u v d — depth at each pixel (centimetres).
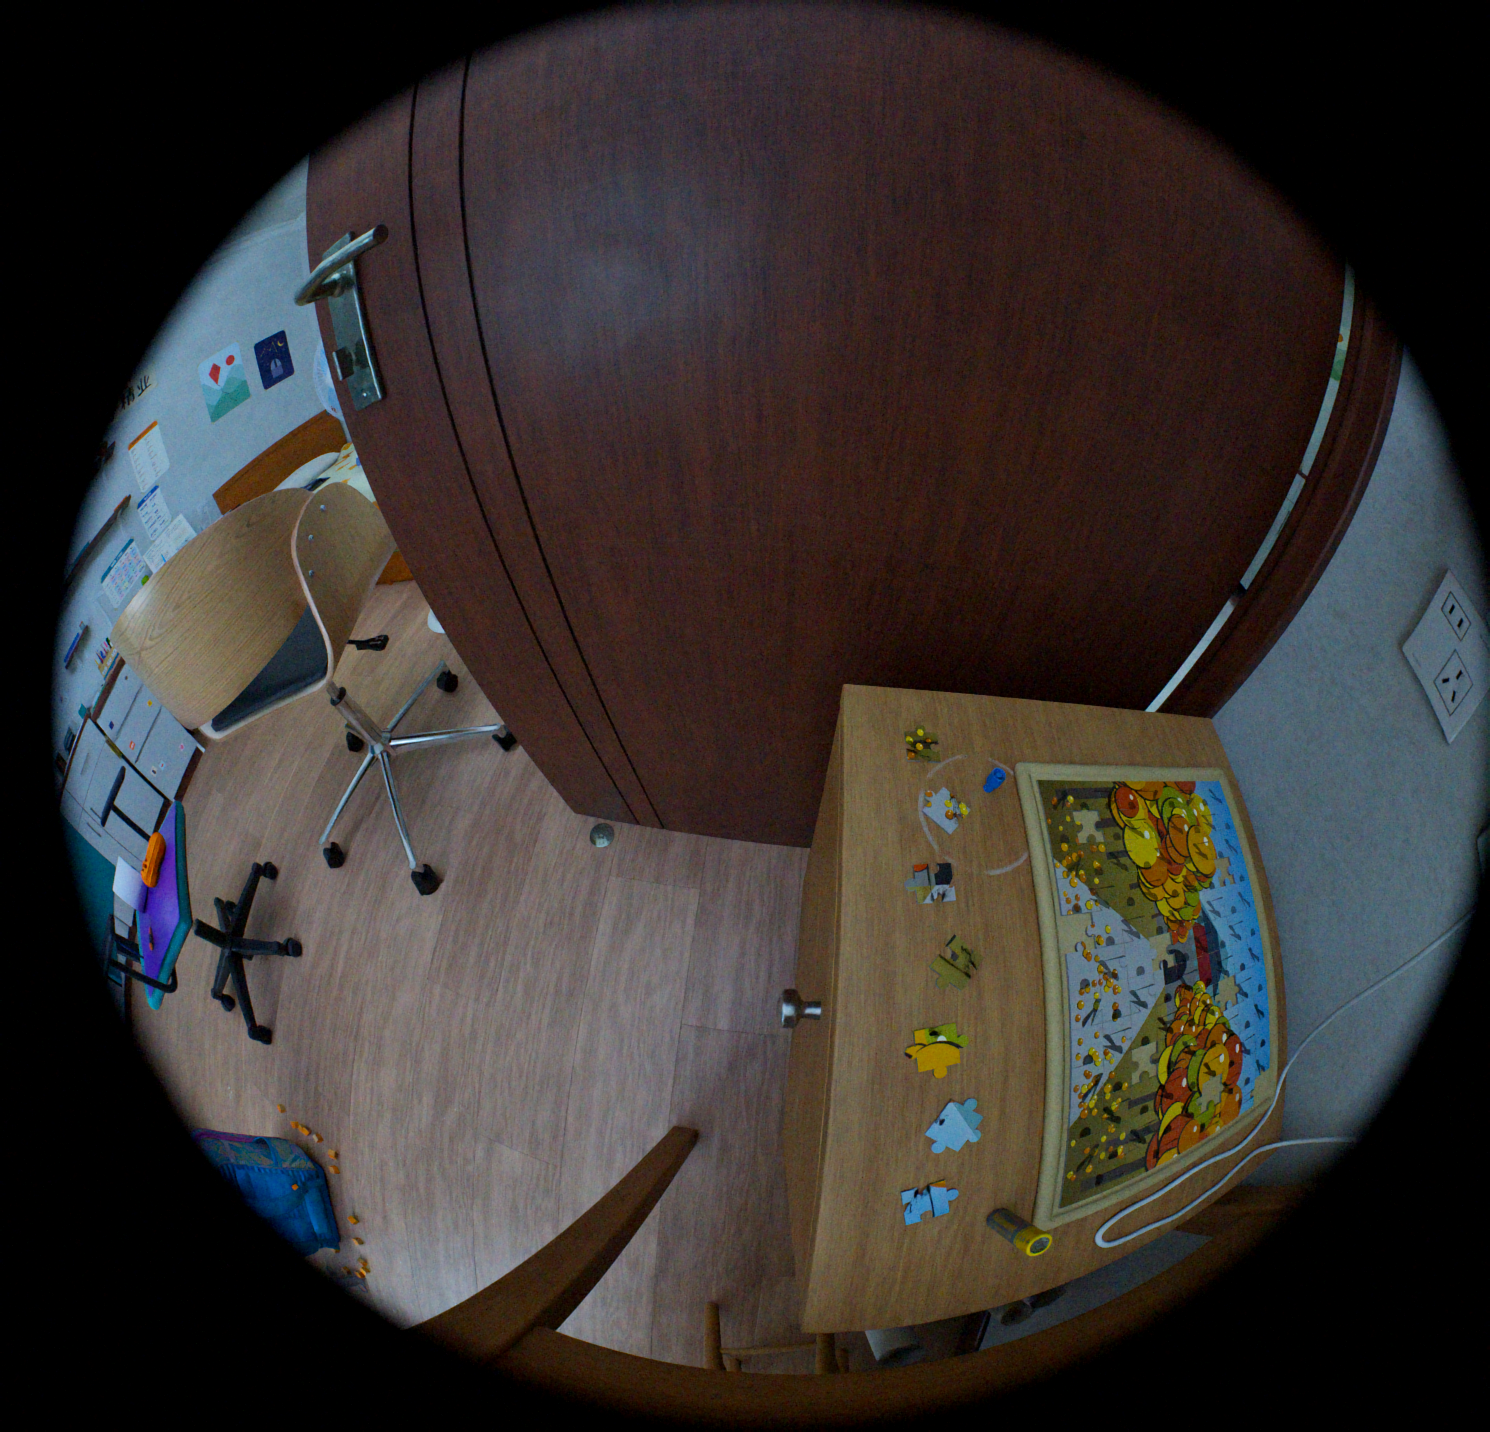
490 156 8.2
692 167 12.4
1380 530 8.7
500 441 28.5
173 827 31.5
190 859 58.7
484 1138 45.4
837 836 28.8
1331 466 11.8
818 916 36.8
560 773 75.6
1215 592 29.4
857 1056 18.2
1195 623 32.9
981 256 15.5
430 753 99.6
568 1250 12.9
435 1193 32.3
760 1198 45.2
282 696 43.9
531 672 52.9
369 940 66.5
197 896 52.1
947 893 23.5
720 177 13.1
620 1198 24.4
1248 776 26.9
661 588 40.4
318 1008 51.4
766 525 34.2
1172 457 21.8
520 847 85.9
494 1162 42.4
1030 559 32.6
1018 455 26.0
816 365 23.6
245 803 80.5
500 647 49.6
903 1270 9.3
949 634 40.6
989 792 27.7
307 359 115.7
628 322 21.5
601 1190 43.3
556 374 24.3
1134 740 30.2
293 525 34.4
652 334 22.3
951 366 22.1
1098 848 24.1
